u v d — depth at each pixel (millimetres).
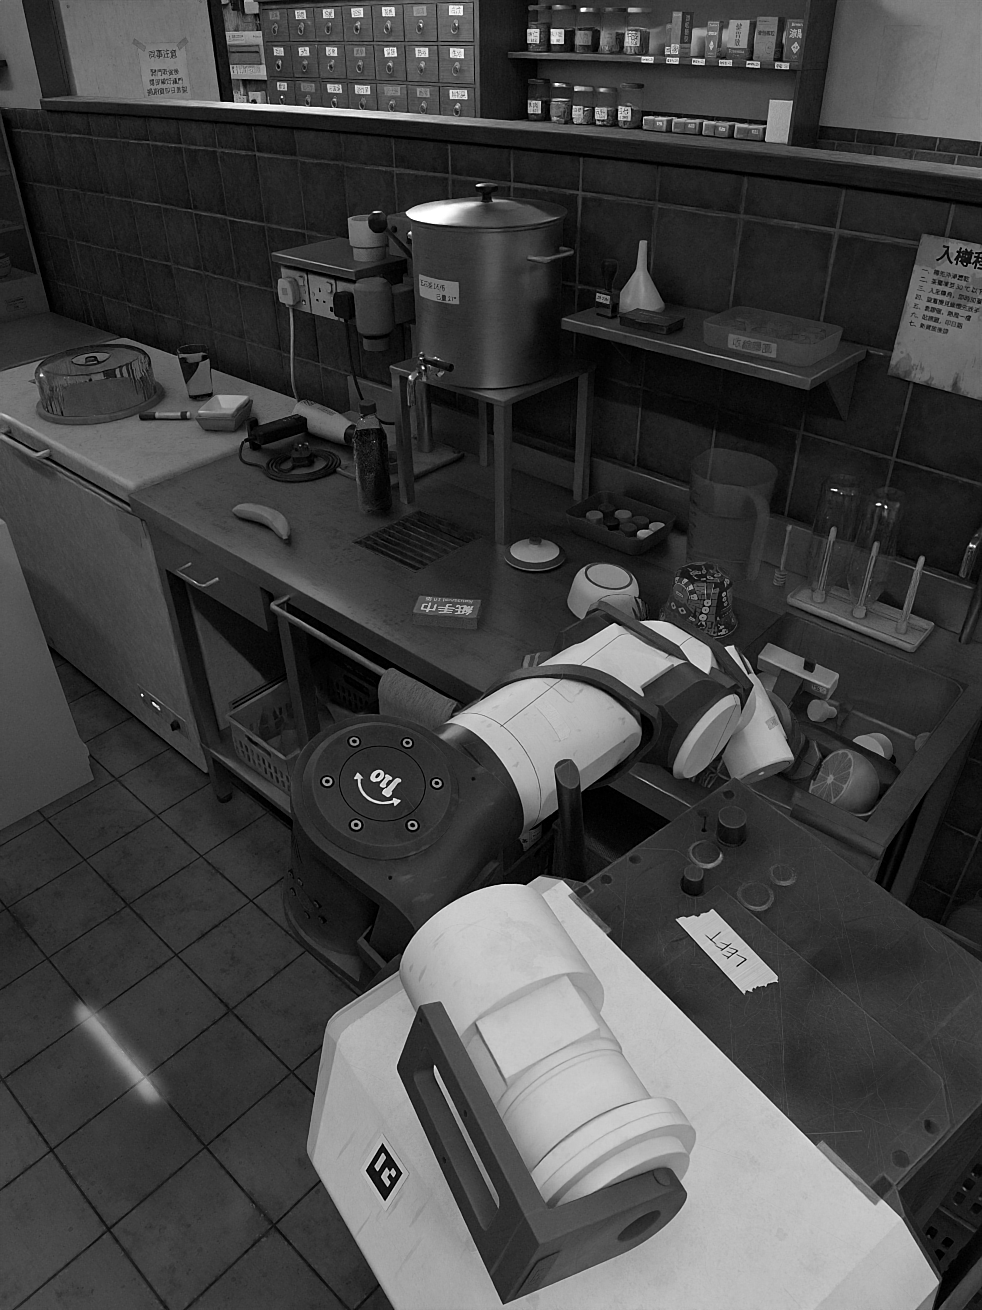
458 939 337
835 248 1314
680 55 3522
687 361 1563
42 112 2621
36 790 2305
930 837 1578
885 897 455
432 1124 306
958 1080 382
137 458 2009
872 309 1316
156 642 2199
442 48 3999
